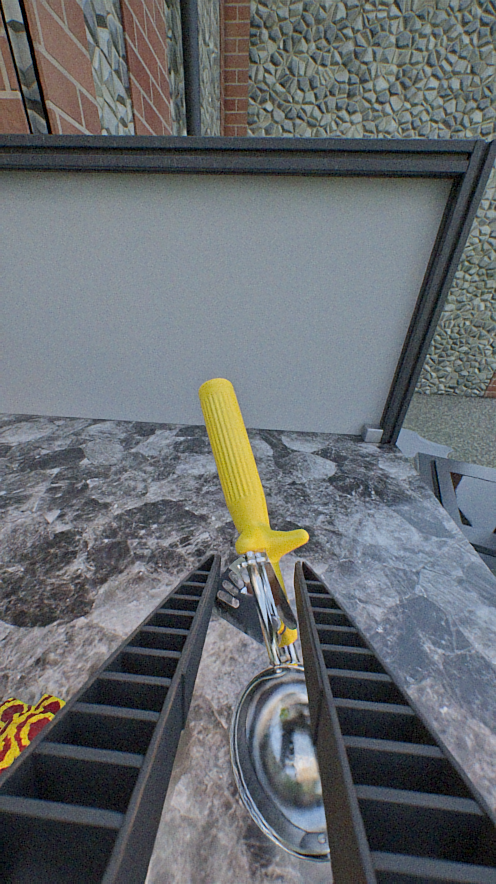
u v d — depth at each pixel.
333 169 0.498
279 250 0.596
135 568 0.420
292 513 0.526
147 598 0.382
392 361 0.690
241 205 0.564
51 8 0.582
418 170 0.491
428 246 0.574
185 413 0.802
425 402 3.210
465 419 2.850
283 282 0.624
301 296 0.635
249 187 0.549
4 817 0.059
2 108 0.576
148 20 0.988
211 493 0.567
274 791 0.124
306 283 0.622
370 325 0.654
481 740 0.274
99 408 0.815
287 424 0.795
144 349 0.720
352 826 0.059
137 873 0.062
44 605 0.370
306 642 0.115
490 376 3.279
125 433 0.763
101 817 0.058
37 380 0.785
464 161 0.481
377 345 0.674
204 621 0.123
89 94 0.714
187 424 0.818
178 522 0.499
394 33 2.118
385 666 0.097
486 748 0.269
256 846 0.219
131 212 0.582
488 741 0.273
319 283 0.620
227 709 0.288
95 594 0.385
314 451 0.713
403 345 0.667
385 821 0.064
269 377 0.732
